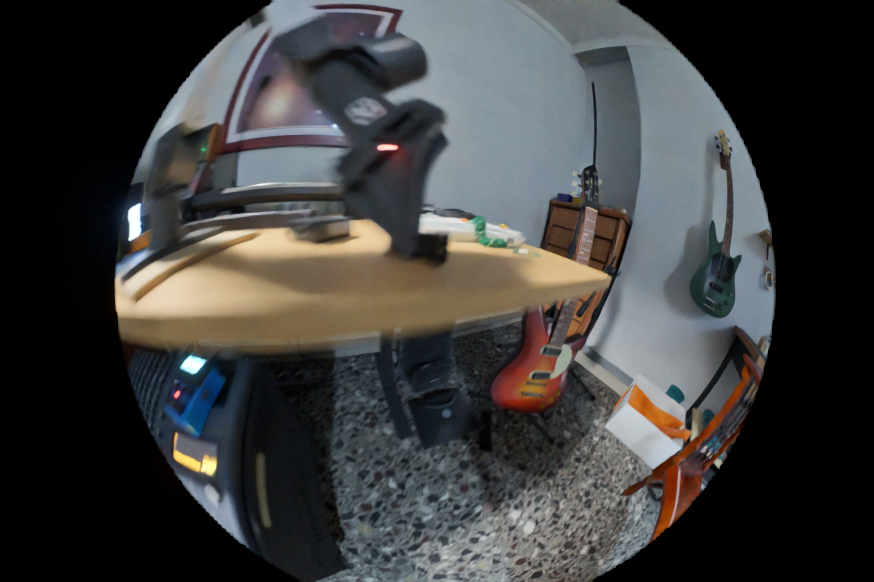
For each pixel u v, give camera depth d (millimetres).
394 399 713
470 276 152
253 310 64
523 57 652
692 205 443
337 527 204
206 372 127
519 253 300
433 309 114
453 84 639
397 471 454
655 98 358
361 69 110
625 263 924
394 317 103
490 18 428
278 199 340
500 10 382
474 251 257
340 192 121
